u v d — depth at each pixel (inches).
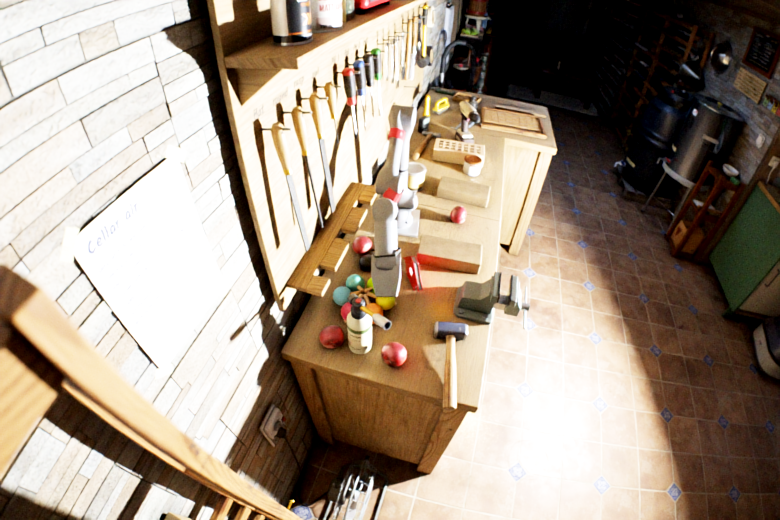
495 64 248.01
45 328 4.77
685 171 94.47
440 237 50.90
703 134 84.84
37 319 4.60
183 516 25.32
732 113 80.92
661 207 121.07
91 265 15.07
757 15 68.54
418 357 39.40
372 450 59.59
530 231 108.90
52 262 13.10
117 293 17.01
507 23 234.77
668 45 125.81
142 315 19.11
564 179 132.28
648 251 103.40
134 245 17.71
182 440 9.07
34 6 9.04
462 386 36.81
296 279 35.90
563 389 71.07
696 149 88.83
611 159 147.71
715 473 52.75
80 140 13.26
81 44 11.84
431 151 72.86
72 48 11.47
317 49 20.14
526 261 99.35
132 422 7.07
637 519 49.53
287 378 44.64
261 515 36.24
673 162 98.08
